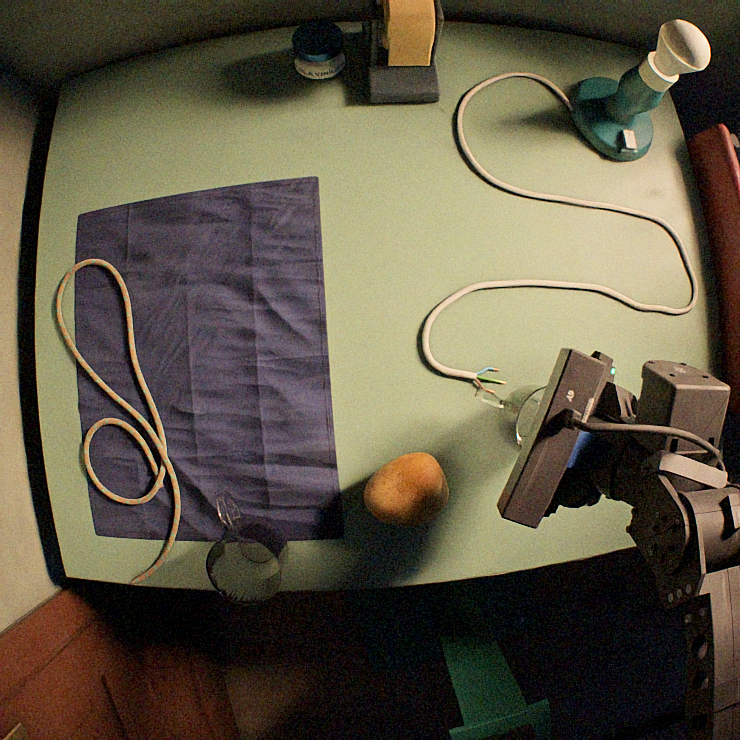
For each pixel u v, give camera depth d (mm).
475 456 550
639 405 340
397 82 526
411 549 550
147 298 549
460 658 811
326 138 550
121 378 549
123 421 545
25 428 593
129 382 549
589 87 527
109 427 549
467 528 550
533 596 1288
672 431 282
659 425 308
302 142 550
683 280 550
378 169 550
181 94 550
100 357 549
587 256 550
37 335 550
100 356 549
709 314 550
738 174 476
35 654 473
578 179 550
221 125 550
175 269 549
